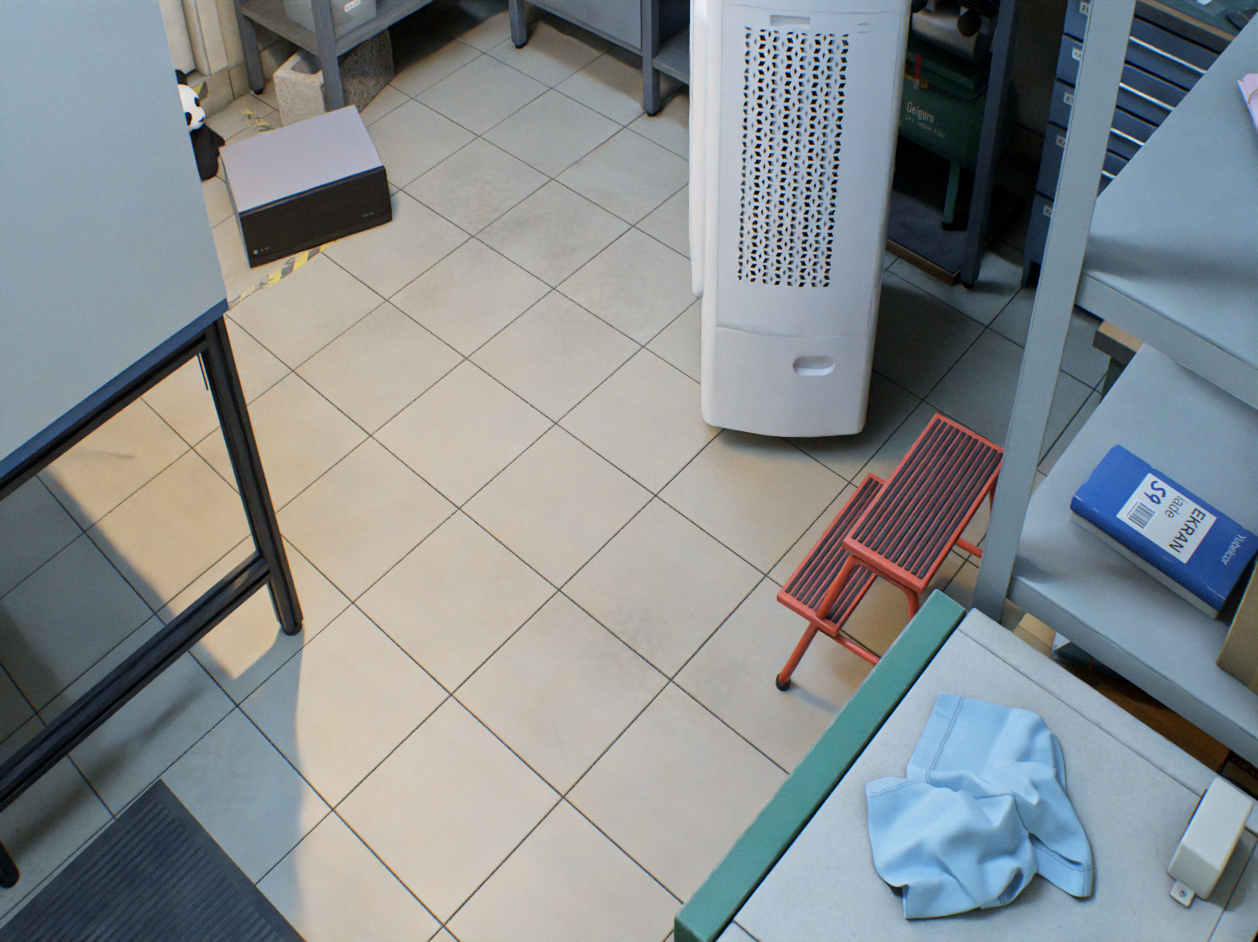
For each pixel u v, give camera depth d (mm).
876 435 3173
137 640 2790
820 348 2896
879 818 1166
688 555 2936
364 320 3480
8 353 1931
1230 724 1185
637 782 2558
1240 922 1089
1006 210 3700
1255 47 1316
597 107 4144
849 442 3158
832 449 3144
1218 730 1200
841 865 1144
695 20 2495
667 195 3824
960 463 2437
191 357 2260
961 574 2887
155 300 2126
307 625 2817
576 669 2737
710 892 1134
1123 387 1480
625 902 2391
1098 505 1318
